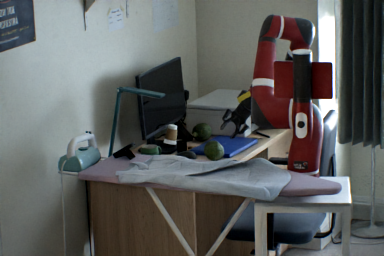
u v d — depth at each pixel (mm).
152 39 5795
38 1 4790
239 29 6154
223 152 5341
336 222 6450
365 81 5955
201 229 6036
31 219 4867
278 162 5584
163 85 5570
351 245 6278
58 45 4967
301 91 4635
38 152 4882
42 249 4966
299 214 5375
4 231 4680
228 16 6164
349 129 6129
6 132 4645
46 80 4898
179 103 5761
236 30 6163
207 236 6030
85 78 5204
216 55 6252
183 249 5089
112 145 5244
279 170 4628
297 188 4398
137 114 5705
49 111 4940
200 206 6005
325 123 5063
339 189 4405
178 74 5753
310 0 5933
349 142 6627
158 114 5508
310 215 5365
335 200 4601
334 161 5229
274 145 5837
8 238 4712
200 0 6216
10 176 4695
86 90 5221
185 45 6160
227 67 6239
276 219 5307
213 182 4400
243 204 4644
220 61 6249
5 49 4590
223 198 5933
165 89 5593
